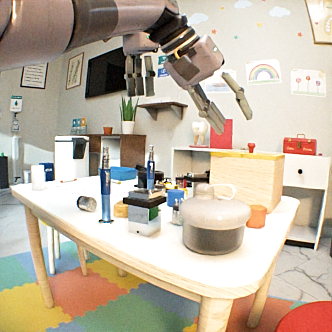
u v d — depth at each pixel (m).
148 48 0.490
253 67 1.766
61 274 1.009
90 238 0.375
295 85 1.576
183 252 0.329
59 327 0.629
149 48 0.491
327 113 1.446
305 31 1.448
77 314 0.732
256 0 1.649
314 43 1.417
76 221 0.431
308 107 1.535
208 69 0.343
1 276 0.841
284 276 1.041
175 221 0.448
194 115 2.132
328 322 0.330
